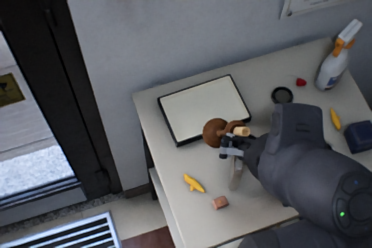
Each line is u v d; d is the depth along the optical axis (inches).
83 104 50.61
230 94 48.37
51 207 72.91
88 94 49.29
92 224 74.55
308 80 49.46
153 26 41.80
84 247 73.08
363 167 21.09
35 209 71.49
